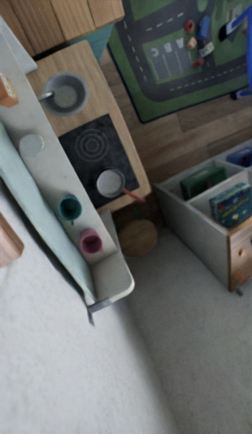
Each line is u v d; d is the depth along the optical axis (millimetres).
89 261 516
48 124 351
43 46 480
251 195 1038
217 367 620
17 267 232
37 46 476
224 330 727
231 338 684
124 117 1097
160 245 1394
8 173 271
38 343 184
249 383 549
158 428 367
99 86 560
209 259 951
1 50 271
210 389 576
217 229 727
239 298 813
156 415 397
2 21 283
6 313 165
